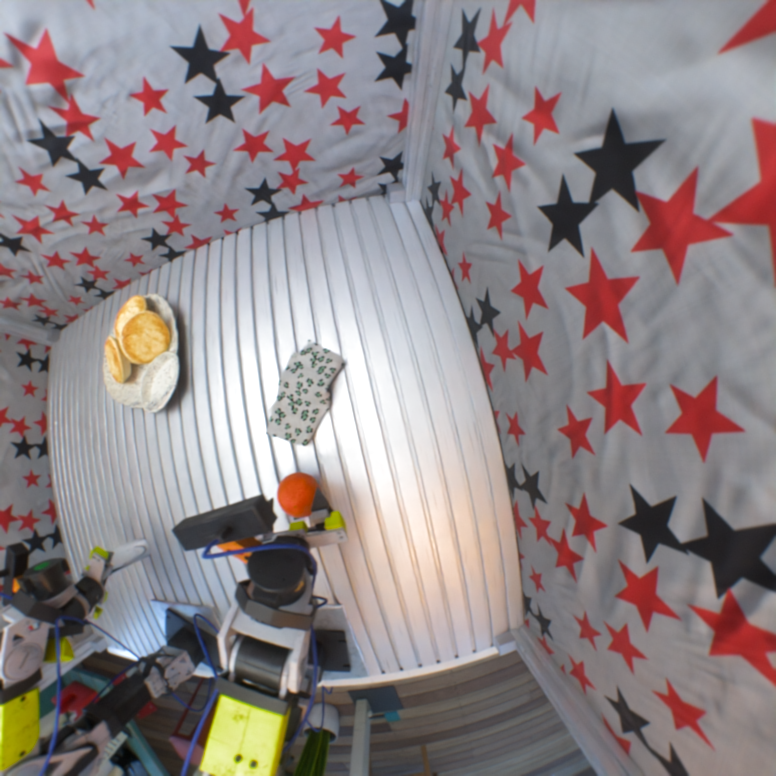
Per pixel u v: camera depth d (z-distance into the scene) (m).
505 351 0.381
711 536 0.085
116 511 0.431
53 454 0.443
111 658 0.896
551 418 0.296
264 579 0.188
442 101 0.267
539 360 0.298
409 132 0.361
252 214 0.494
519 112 0.160
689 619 0.085
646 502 0.151
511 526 0.441
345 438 0.463
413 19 0.155
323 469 0.457
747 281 0.055
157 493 0.442
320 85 0.245
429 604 0.419
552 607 0.305
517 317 0.324
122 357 0.408
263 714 0.120
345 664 0.376
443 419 0.468
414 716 0.932
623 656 0.140
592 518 0.228
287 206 0.506
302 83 0.234
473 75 0.179
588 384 0.219
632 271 0.134
